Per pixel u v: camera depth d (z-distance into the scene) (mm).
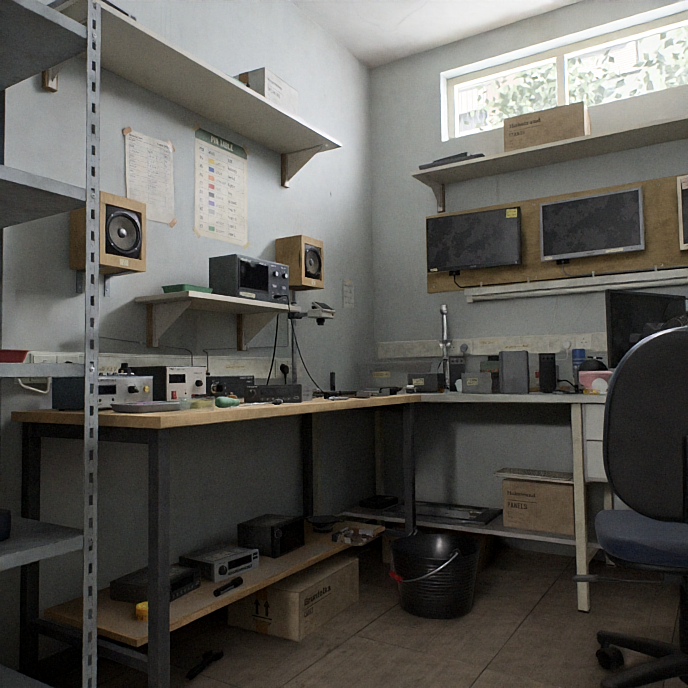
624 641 1727
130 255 1880
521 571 2652
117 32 1793
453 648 1921
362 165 3440
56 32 1380
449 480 3204
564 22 2976
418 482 3298
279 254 2713
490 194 3143
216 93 2188
